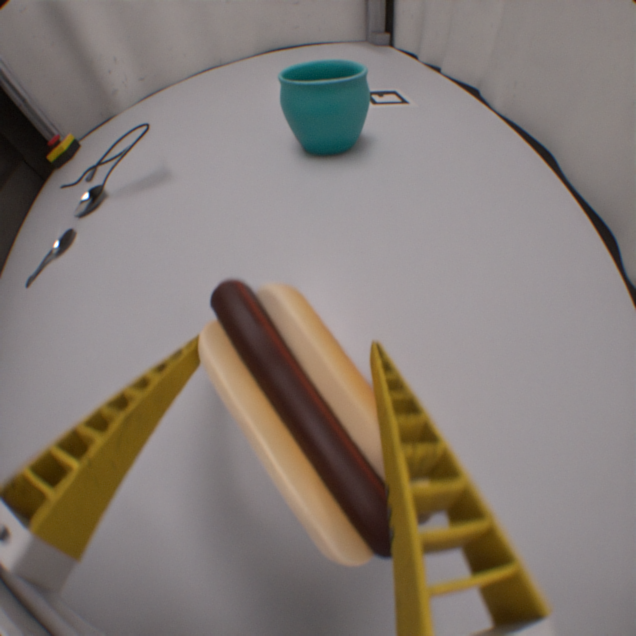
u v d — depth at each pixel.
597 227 0.178
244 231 0.180
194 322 0.159
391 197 0.179
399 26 0.297
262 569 0.103
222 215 0.189
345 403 0.098
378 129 0.215
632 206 0.114
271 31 0.357
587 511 0.083
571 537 0.079
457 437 0.121
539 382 0.123
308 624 0.085
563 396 0.117
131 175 0.244
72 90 0.279
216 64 0.403
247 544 0.109
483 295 0.146
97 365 0.156
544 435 0.112
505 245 0.157
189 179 0.215
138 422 0.068
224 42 0.345
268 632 0.083
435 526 0.104
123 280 0.181
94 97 0.336
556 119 0.161
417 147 0.201
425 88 0.257
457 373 0.133
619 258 0.157
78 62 0.219
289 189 0.191
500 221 0.165
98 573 0.093
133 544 0.107
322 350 0.102
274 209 0.185
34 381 0.159
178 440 0.134
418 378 0.134
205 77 0.375
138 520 0.115
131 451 0.062
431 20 0.218
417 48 0.315
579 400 0.114
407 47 0.336
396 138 0.207
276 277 0.164
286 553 0.107
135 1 0.156
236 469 0.126
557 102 0.144
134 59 0.300
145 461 0.130
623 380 0.109
